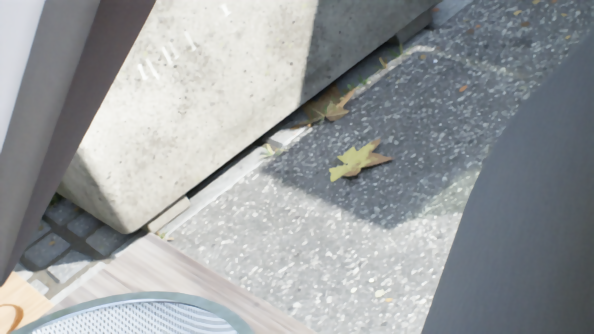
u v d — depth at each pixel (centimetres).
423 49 286.3
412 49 288.2
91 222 284.5
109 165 257.7
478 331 6.2
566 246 5.5
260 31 268.4
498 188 7.0
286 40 272.4
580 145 6.0
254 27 267.4
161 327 71.2
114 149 257.4
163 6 255.1
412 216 239.2
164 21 256.1
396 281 226.1
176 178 266.7
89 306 72.8
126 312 72.3
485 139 249.4
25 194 5.3
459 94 265.8
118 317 72.5
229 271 248.5
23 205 5.4
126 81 255.0
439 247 228.8
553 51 264.6
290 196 260.8
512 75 263.6
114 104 254.8
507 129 7.5
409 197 244.3
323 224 248.5
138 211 263.9
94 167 256.3
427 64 280.4
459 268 7.0
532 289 5.7
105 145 256.1
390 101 274.4
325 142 271.7
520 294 5.8
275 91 274.2
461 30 286.3
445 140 254.6
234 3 263.5
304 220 252.1
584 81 6.4
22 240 6.1
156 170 263.7
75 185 270.7
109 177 258.3
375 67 288.4
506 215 6.6
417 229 235.5
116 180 259.4
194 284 84.7
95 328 73.0
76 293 89.4
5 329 138.0
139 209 263.9
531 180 6.5
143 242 91.2
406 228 237.1
